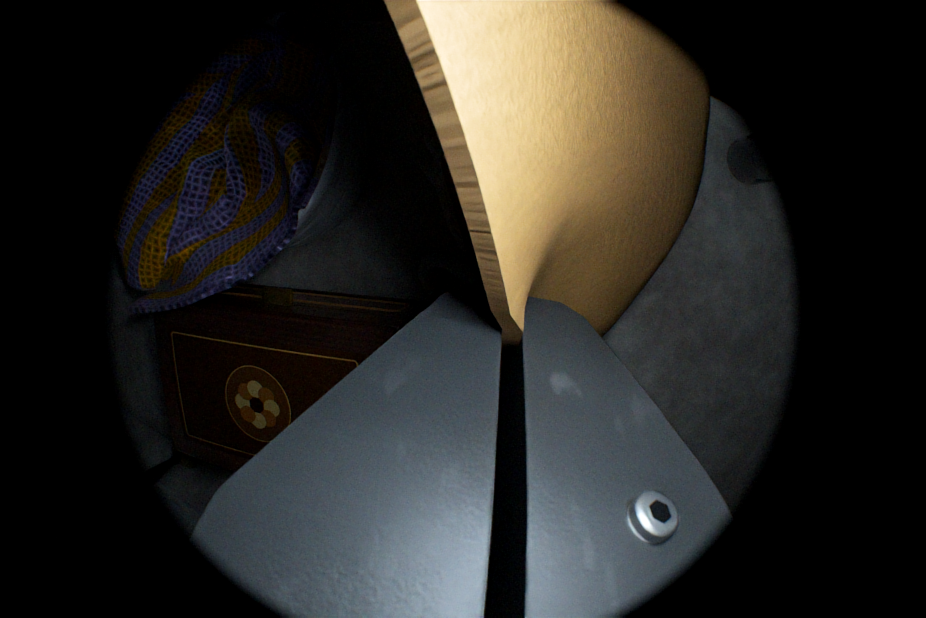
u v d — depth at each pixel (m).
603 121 0.062
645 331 0.241
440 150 0.165
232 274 0.175
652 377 0.247
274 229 0.181
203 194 0.180
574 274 0.101
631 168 0.083
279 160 0.189
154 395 0.323
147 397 0.326
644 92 0.073
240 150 0.187
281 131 0.172
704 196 0.216
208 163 0.185
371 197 0.249
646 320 0.240
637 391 0.053
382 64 0.228
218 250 0.190
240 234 0.196
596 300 0.122
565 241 0.078
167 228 0.172
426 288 0.241
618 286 0.124
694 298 0.231
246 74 0.188
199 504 0.263
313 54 0.147
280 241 0.174
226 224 0.188
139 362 0.318
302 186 0.158
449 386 0.050
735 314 0.229
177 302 0.164
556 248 0.075
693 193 0.124
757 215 0.212
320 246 0.262
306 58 0.153
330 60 0.160
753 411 0.240
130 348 0.317
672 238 0.130
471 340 0.060
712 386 0.242
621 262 0.113
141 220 0.180
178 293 0.181
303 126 0.182
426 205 0.245
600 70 0.055
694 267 0.227
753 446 0.245
